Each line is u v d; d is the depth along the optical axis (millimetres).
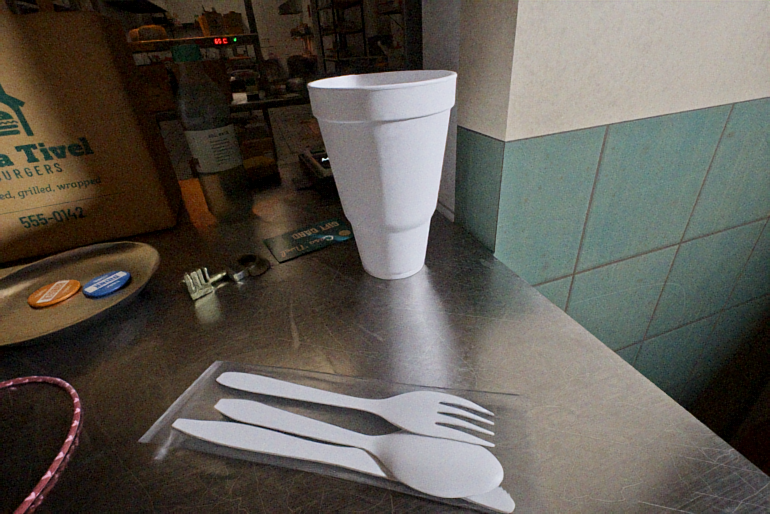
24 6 3313
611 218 358
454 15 305
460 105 327
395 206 252
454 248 334
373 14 5249
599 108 293
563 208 330
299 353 233
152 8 9179
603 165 322
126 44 495
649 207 369
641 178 346
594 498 150
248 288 301
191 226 503
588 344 222
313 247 351
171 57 10198
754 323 583
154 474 172
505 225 317
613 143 315
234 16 1908
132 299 291
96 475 173
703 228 417
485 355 221
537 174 303
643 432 173
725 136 358
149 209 479
